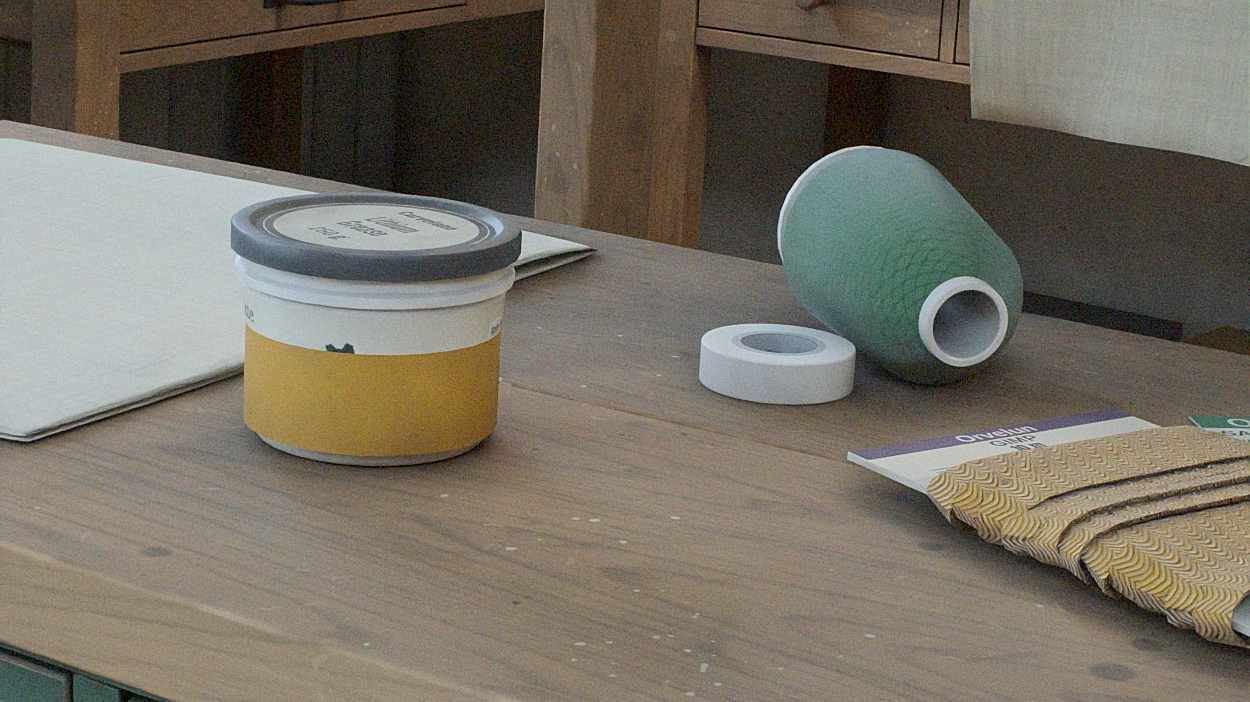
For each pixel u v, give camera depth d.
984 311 0.861
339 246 0.742
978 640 0.644
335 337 0.738
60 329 0.866
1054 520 0.687
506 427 0.801
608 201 1.438
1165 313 3.513
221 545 0.681
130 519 0.697
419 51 4.105
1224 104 1.378
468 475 0.752
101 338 0.858
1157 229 3.497
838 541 0.713
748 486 0.757
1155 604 0.652
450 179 4.119
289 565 0.670
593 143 1.413
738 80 3.805
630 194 1.457
